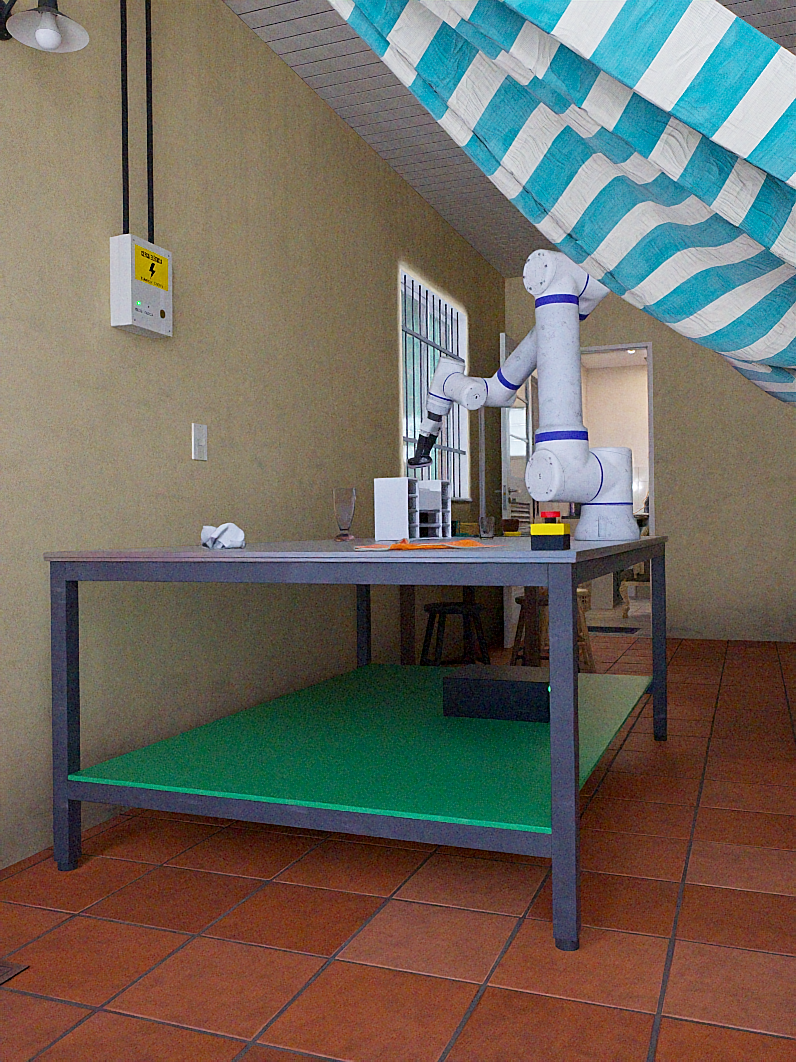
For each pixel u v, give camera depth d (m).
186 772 2.244
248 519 3.388
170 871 2.232
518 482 6.432
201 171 3.125
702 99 0.839
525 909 1.989
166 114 2.940
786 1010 1.563
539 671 2.952
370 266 4.515
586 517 2.817
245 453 3.374
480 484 3.760
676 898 2.034
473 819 1.859
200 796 2.096
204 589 3.109
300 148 3.822
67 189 2.507
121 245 2.652
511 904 2.014
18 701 2.316
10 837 2.285
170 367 2.943
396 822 1.920
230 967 1.741
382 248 4.667
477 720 2.796
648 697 4.372
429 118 4.229
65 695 2.237
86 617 2.557
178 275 2.991
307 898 2.060
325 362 4.021
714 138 0.857
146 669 2.806
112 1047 1.478
